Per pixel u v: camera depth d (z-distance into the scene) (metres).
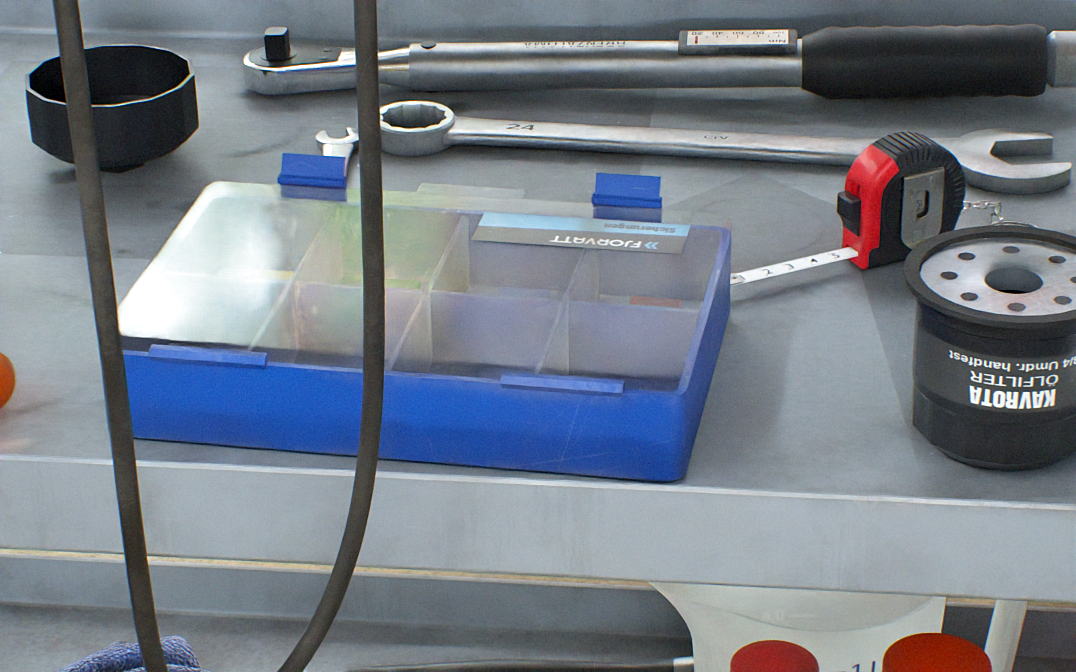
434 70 1.136
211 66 1.182
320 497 0.804
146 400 0.869
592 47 1.132
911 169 0.970
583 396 0.836
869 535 0.787
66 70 0.688
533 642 1.344
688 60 1.126
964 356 0.827
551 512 0.796
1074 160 1.073
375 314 0.749
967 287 0.836
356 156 1.088
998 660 1.178
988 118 1.114
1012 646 1.172
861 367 0.916
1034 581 0.788
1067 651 1.321
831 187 1.053
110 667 1.291
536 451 0.849
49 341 0.944
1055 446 0.840
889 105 1.128
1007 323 0.810
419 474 0.797
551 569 0.806
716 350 0.916
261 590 1.362
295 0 1.202
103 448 0.874
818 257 0.982
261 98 1.147
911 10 1.169
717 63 1.125
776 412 0.889
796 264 0.977
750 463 0.859
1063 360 0.823
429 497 0.799
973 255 0.857
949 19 1.169
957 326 0.823
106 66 1.102
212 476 0.805
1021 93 1.118
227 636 1.353
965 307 0.819
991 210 1.031
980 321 0.813
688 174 1.067
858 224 0.975
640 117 1.121
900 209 0.975
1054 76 1.113
